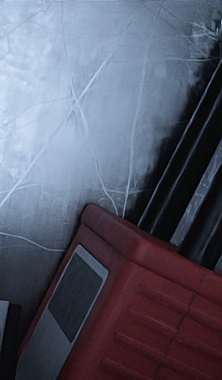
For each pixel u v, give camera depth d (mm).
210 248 157
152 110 191
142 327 152
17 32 185
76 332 158
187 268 152
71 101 188
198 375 154
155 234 182
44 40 186
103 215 174
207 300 153
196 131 182
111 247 162
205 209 157
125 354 152
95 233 174
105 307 152
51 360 164
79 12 187
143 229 183
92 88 188
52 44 186
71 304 169
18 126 187
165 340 153
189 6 190
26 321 191
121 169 191
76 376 151
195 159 182
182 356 153
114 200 191
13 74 186
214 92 182
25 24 185
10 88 186
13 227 189
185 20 190
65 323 167
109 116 189
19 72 186
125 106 190
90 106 189
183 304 152
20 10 185
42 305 186
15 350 162
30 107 187
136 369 152
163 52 190
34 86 187
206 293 153
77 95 188
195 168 182
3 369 155
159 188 183
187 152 182
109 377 152
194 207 194
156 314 152
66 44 187
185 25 190
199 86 192
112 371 152
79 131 189
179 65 191
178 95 191
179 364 153
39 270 190
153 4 189
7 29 185
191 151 182
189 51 191
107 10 187
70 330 162
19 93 186
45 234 190
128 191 191
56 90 187
